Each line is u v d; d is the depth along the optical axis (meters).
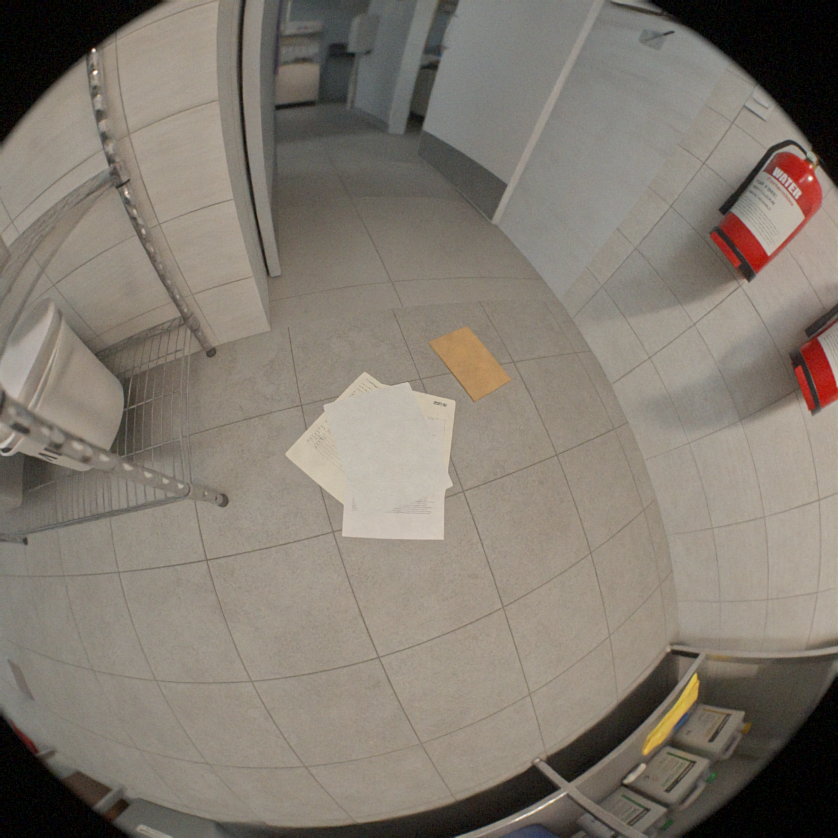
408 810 0.266
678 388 0.597
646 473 0.758
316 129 1.582
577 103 0.396
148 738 0.204
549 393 0.781
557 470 0.696
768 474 0.318
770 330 0.257
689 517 0.596
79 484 0.437
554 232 0.845
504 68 0.455
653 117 0.225
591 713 0.439
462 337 0.786
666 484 0.688
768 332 0.265
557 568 0.602
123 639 0.334
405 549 0.569
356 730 0.388
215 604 0.448
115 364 0.504
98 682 0.228
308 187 1.028
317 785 0.284
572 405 0.784
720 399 0.461
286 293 0.752
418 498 0.609
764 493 0.328
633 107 0.250
